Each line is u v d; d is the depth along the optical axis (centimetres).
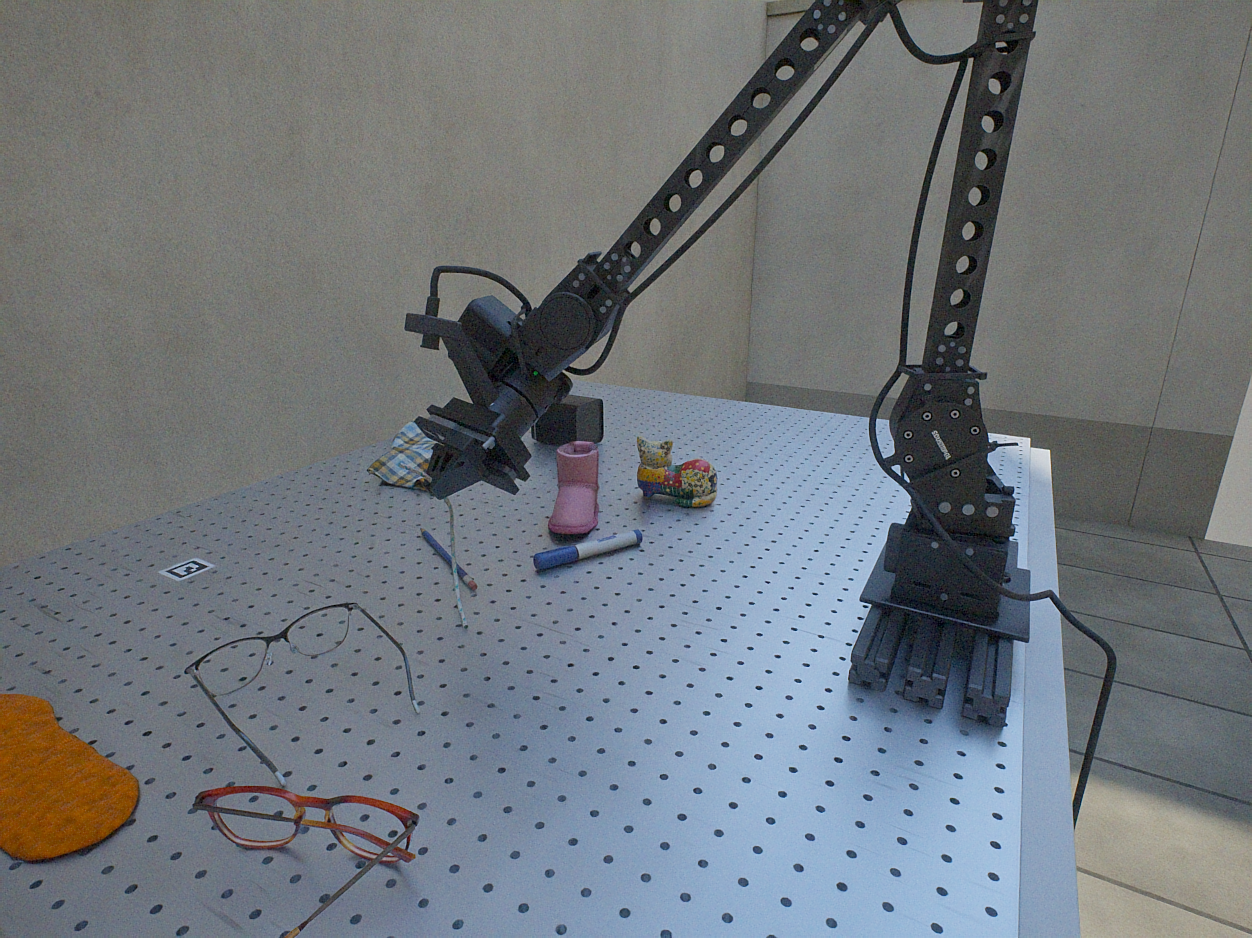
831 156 299.5
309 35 117.5
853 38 283.7
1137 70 244.6
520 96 166.5
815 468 109.6
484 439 63.6
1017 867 41.7
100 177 94.4
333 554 80.6
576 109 187.0
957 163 57.4
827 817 45.2
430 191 146.3
